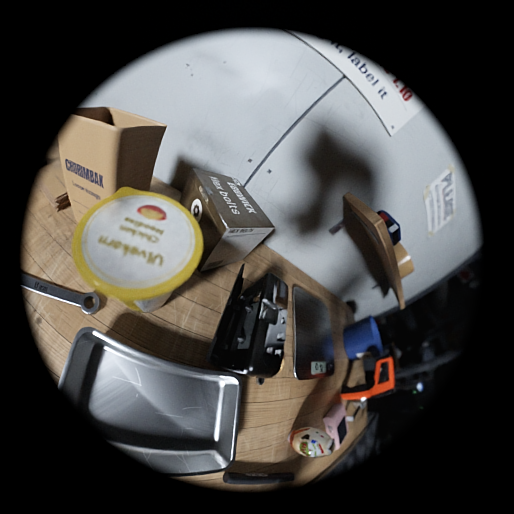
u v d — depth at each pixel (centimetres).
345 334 34.8
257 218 18.5
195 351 13.3
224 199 16.2
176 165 23.4
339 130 14.9
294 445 7.8
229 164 23.2
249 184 26.0
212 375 11.0
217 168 24.0
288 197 26.9
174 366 9.1
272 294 14.0
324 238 32.6
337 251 34.8
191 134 18.6
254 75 9.9
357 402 19.2
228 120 16.8
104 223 5.3
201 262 18.4
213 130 18.2
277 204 28.4
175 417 7.0
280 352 10.1
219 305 18.8
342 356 29.5
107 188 7.2
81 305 6.9
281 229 32.9
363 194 22.3
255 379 14.9
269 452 7.4
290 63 7.4
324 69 6.9
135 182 10.2
